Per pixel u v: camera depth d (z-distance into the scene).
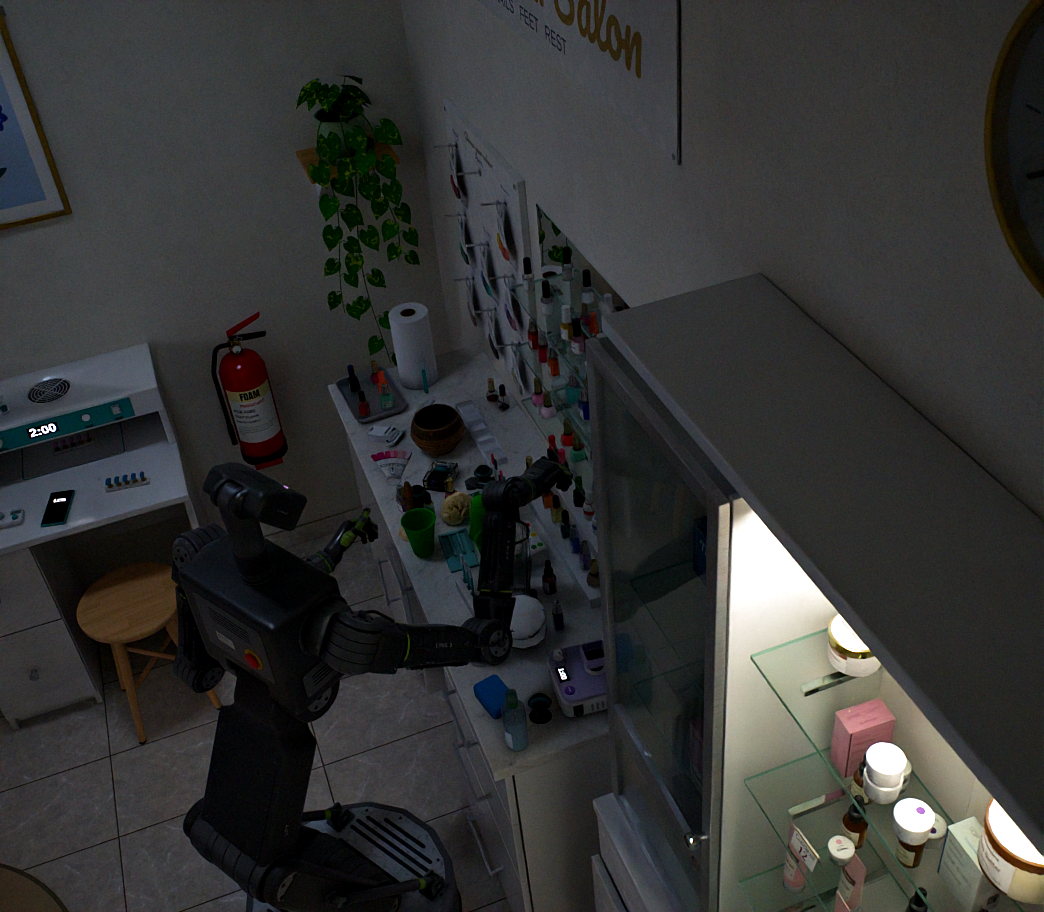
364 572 4.086
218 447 3.898
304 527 4.203
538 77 2.351
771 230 1.608
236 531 2.094
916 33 1.198
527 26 2.303
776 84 1.487
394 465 3.110
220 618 2.198
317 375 3.873
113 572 3.534
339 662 2.093
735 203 1.688
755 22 1.494
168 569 3.521
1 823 3.392
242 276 3.583
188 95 3.225
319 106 3.369
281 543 4.208
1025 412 1.203
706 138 1.717
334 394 3.414
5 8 2.951
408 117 3.480
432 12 2.988
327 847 2.805
